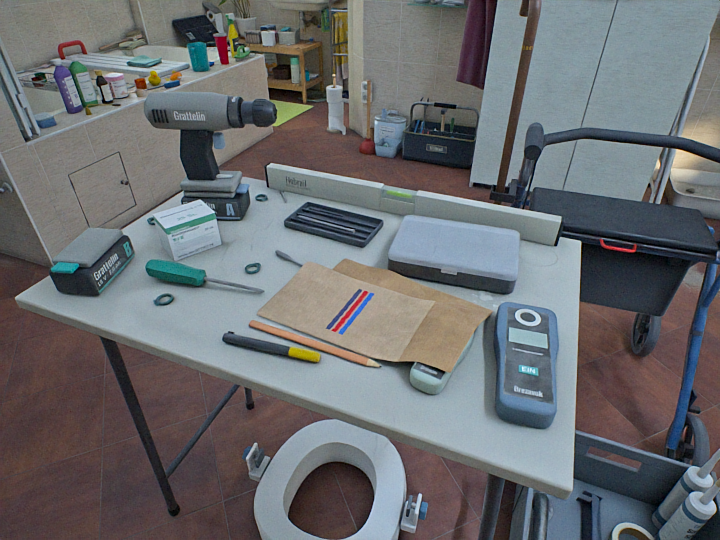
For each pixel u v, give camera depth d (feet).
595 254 4.136
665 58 6.696
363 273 2.441
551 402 1.656
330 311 2.191
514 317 2.022
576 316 2.175
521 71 3.167
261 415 4.755
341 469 4.277
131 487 4.138
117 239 2.419
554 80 7.391
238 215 2.860
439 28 9.241
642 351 5.163
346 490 4.115
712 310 6.078
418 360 1.838
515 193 3.623
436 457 4.374
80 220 7.063
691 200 7.953
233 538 3.789
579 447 3.843
